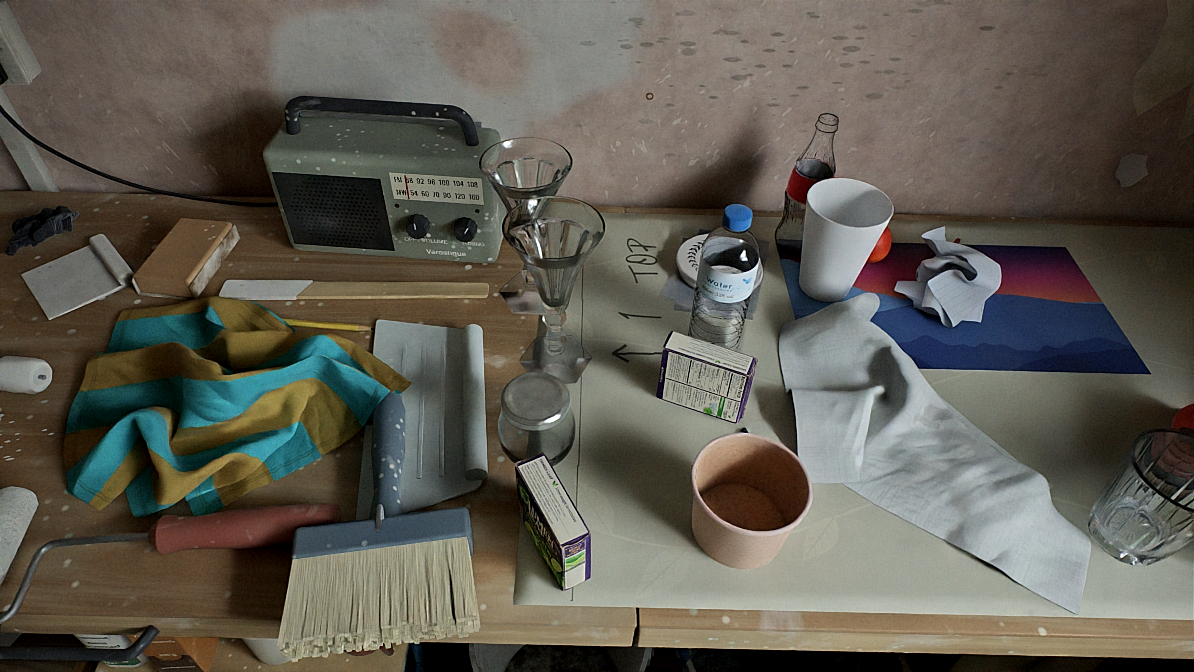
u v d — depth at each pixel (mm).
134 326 817
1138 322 867
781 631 609
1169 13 834
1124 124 929
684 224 977
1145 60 872
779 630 608
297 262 907
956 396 782
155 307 835
